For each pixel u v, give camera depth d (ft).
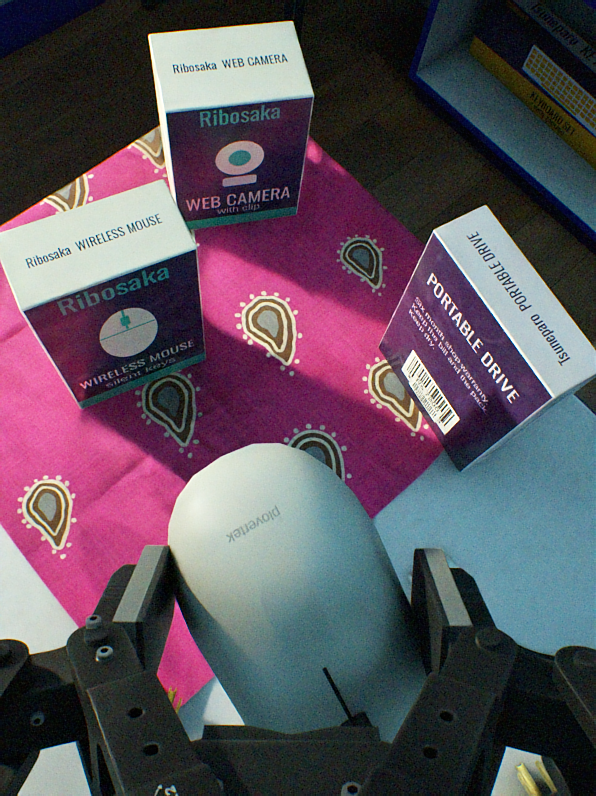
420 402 1.527
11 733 0.442
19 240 1.098
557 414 1.591
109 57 5.161
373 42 5.453
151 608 0.519
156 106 5.044
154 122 4.993
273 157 1.483
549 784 1.265
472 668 0.440
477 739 0.361
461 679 0.430
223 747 0.379
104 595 0.545
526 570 1.460
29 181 4.727
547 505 1.514
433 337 1.333
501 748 0.461
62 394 1.496
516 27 4.667
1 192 4.677
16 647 0.455
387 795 0.317
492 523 1.488
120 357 1.348
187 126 1.341
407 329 1.418
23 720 0.442
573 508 1.517
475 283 1.129
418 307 1.331
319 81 5.266
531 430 1.572
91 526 1.405
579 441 1.573
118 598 0.540
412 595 0.615
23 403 1.481
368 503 1.474
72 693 0.449
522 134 4.894
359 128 5.145
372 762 0.371
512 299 1.125
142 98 5.057
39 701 0.442
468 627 0.490
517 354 1.106
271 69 1.351
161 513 1.427
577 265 4.901
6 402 1.478
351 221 1.714
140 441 1.476
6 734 0.441
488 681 0.429
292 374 1.561
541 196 4.973
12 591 1.353
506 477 1.527
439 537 1.467
